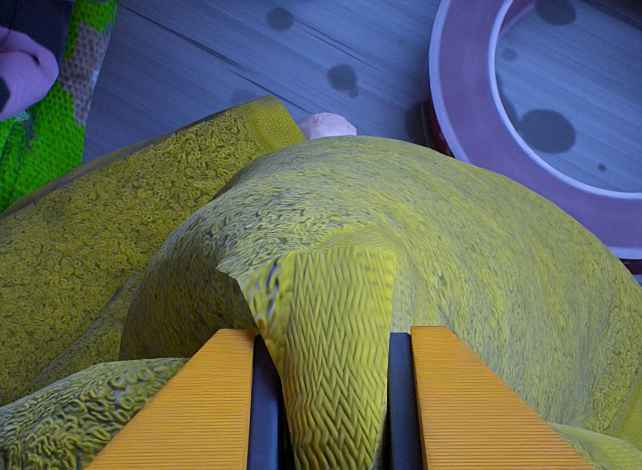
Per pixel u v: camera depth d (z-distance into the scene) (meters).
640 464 0.144
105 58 0.393
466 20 0.370
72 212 0.341
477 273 0.178
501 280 0.191
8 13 0.352
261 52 0.395
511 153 0.360
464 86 0.365
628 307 0.337
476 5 0.372
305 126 0.369
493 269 0.189
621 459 0.142
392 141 0.265
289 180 0.148
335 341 0.099
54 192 0.345
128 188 0.346
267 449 0.096
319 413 0.098
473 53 0.367
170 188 0.346
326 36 0.396
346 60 0.394
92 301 0.333
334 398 0.098
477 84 0.365
